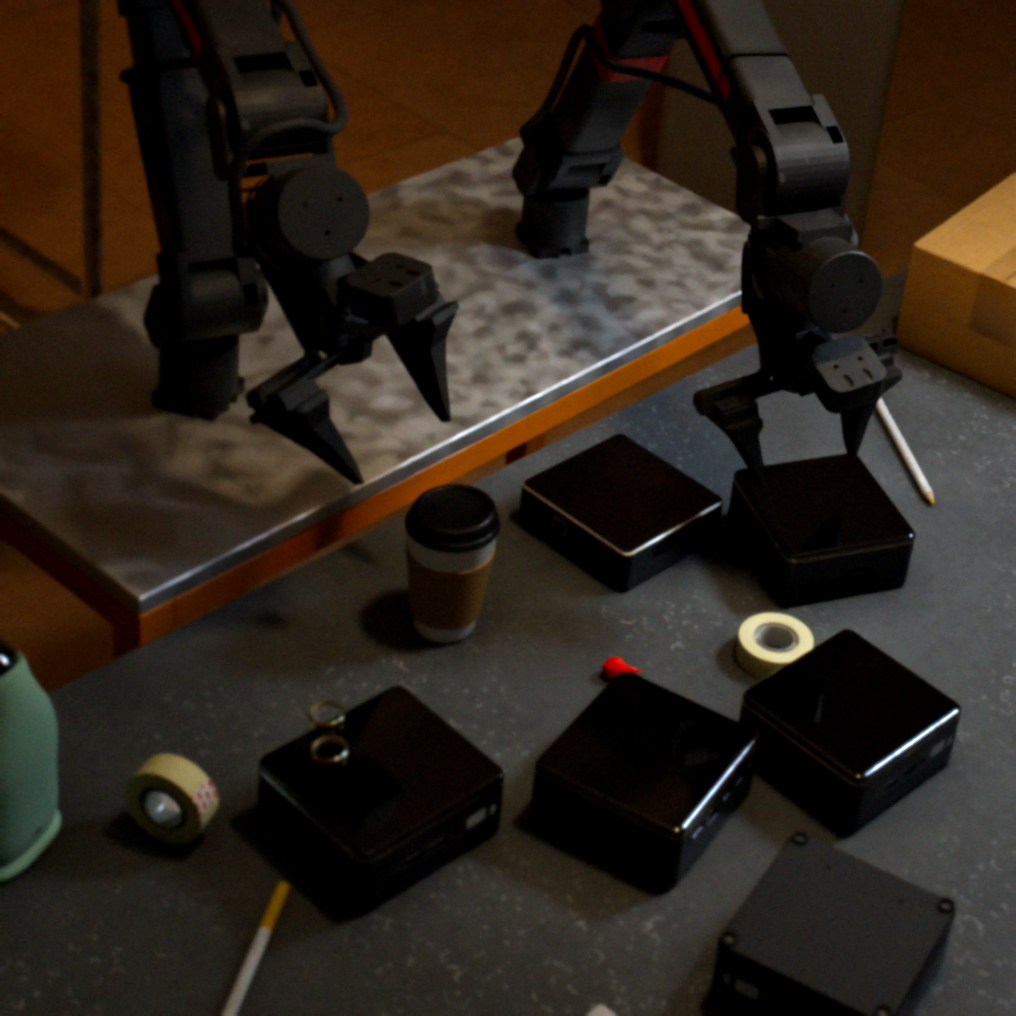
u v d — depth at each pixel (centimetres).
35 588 266.4
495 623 155.7
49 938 125.4
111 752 139.0
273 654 149.3
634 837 135.0
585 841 137.2
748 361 191.8
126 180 357.4
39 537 154.3
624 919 133.2
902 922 129.8
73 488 157.7
